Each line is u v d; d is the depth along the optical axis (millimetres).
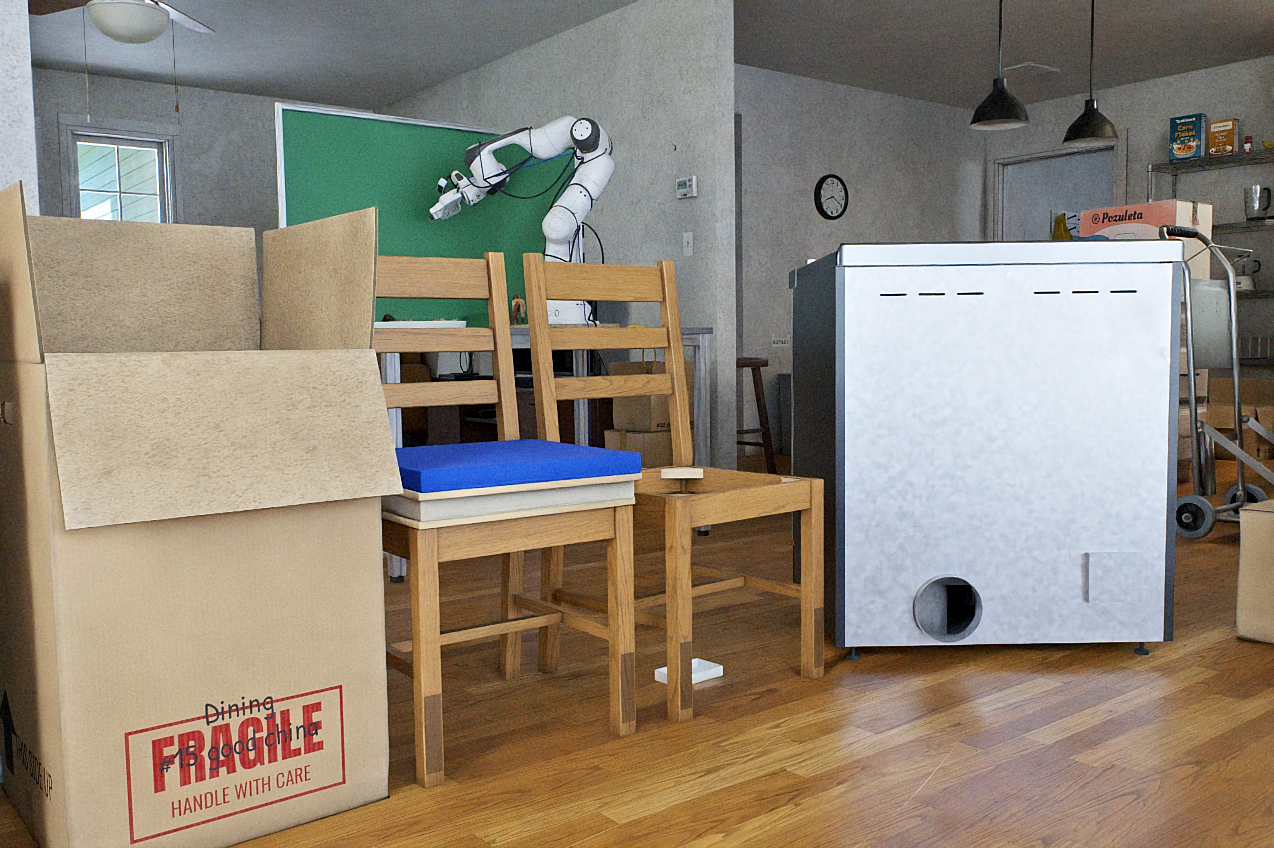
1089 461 2434
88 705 1466
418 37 6128
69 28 5864
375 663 1734
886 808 1701
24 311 1449
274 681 1630
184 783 1553
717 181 5164
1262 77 6831
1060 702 2184
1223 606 2940
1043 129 8019
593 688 2315
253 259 2051
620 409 5168
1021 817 1662
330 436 1618
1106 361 2417
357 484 1622
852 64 6861
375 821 1680
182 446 1483
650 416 5019
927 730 2038
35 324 1412
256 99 7473
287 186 3963
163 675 1527
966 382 2417
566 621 2172
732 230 5239
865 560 2446
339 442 1624
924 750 1939
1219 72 7030
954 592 2805
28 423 1489
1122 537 2448
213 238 2004
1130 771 1832
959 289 2401
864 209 7595
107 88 6903
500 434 2330
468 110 6920
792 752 1938
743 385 6979
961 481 2434
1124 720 2076
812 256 7303
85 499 1392
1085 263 2444
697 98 5225
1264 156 6727
